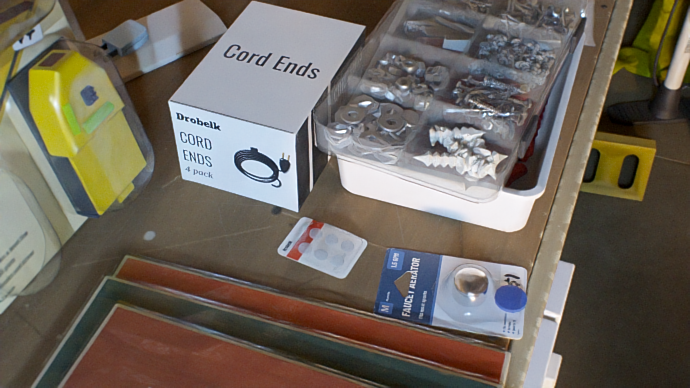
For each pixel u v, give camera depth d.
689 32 1.957
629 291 1.757
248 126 0.614
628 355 1.649
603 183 1.932
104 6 0.851
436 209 0.647
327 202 0.665
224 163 0.650
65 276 0.614
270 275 0.615
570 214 0.658
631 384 1.605
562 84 0.751
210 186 0.677
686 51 1.990
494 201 0.619
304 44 0.676
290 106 0.623
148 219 0.652
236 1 0.857
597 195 1.947
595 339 1.675
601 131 1.920
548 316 0.842
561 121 0.655
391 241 0.637
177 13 0.815
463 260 0.624
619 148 1.885
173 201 0.665
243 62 0.659
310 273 0.616
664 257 1.820
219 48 0.672
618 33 0.821
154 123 0.729
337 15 0.841
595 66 0.789
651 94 2.198
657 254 1.826
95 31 0.821
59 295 0.602
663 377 1.615
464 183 0.603
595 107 0.745
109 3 0.854
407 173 0.628
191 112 0.626
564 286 0.860
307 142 0.632
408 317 0.588
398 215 0.656
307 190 0.663
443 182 0.622
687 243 1.847
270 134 0.611
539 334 0.822
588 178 1.985
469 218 0.642
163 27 0.800
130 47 0.771
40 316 0.589
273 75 0.648
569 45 0.749
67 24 0.613
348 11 0.846
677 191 1.956
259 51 0.669
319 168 0.677
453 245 0.635
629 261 1.812
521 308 0.590
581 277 1.782
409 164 0.622
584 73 0.778
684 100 2.162
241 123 0.614
